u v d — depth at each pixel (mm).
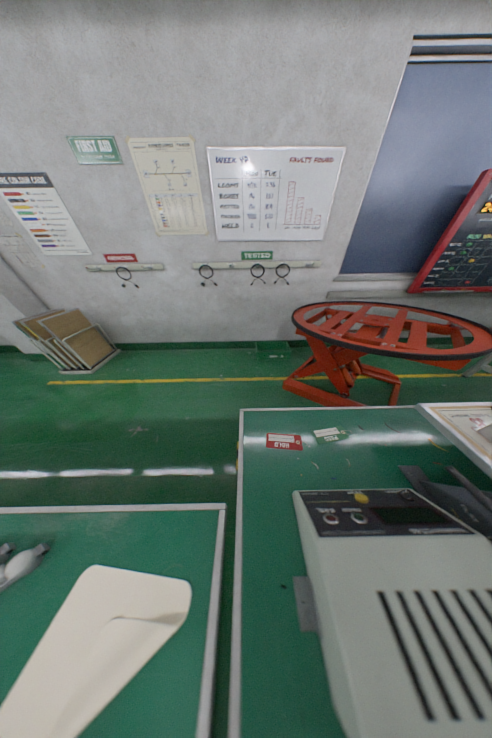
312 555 246
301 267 1691
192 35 900
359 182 1286
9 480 1022
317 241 1543
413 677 158
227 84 999
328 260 1651
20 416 1432
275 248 1576
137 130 1108
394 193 1384
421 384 1693
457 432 336
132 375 1895
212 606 253
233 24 882
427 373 1842
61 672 214
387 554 223
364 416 539
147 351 2360
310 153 1178
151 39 906
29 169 1219
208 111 1062
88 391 1682
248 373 1893
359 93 1026
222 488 970
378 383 1716
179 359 2167
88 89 1005
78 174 1239
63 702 200
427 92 1067
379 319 1224
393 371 1882
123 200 1338
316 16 871
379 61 957
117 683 203
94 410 1474
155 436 1255
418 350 838
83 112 1059
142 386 1733
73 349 1782
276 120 1089
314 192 1313
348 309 2016
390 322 1170
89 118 1074
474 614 185
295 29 893
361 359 2101
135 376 1878
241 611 250
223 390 1664
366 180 1280
